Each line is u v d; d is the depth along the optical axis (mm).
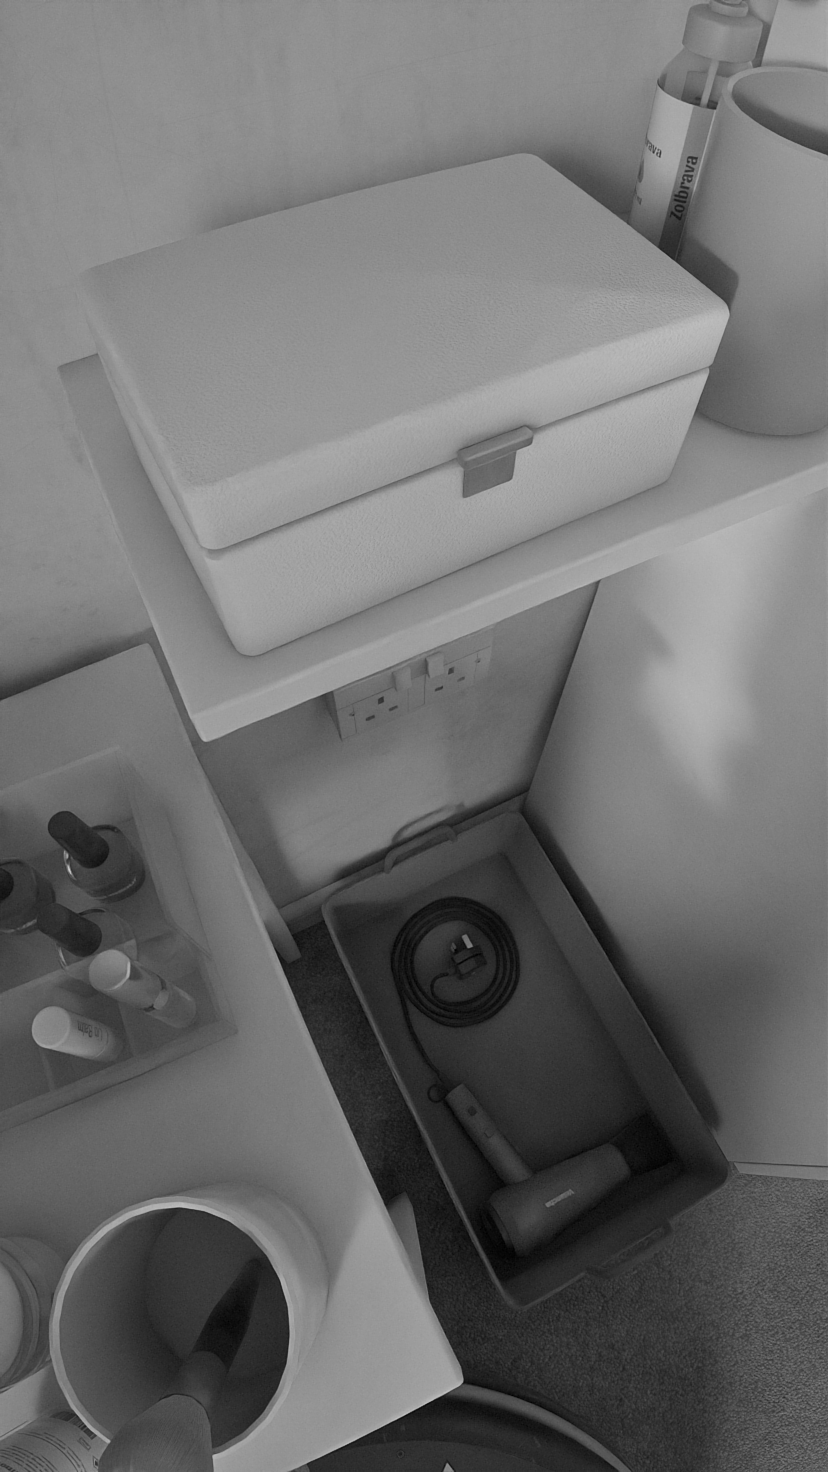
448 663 650
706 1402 859
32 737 441
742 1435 838
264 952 386
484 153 336
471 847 1107
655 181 326
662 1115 997
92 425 308
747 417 302
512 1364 884
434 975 1111
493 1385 798
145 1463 158
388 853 991
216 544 205
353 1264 321
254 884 785
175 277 234
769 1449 827
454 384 210
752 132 225
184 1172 337
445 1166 992
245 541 212
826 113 265
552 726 923
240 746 668
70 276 299
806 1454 820
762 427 304
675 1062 991
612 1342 896
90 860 359
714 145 246
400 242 244
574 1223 915
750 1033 761
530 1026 1079
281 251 241
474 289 232
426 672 644
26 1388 290
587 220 254
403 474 219
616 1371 880
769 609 500
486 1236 952
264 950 386
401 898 1156
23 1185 331
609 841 904
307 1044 366
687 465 302
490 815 1137
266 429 200
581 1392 868
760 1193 980
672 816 737
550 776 997
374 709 654
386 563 248
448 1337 899
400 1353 304
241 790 735
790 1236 953
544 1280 842
